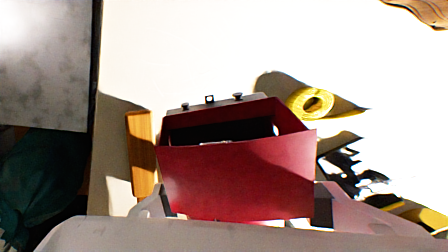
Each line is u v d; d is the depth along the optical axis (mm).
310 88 311
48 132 815
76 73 392
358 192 338
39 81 399
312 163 103
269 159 104
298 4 294
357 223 110
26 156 694
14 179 647
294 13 297
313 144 99
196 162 114
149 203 146
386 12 294
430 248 80
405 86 318
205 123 148
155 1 298
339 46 306
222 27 304
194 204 129
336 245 87
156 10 301
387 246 83
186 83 327
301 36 304
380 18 296
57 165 704
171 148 116
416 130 334
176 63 319
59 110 414
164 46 313
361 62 311
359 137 337
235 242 96
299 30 302
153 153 327
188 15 301
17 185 640
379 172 338
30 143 760
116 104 341
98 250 112
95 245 115
